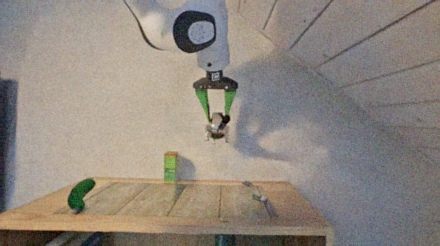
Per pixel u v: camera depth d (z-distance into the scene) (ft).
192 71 2.628
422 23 1.212
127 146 2.611
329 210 2.601
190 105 2.621
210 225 1.486
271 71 2.629
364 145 2.615
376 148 2.615
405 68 1.585
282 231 1.484
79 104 2.619
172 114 2.619
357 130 2.618
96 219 1.528
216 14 1.621
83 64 2.628
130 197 1.957
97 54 2.630
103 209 1.688
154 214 1.625
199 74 2.627
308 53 2.329
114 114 2.617
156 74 2.627
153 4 1.632
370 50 1.664
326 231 1.485
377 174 2.609
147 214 1.622
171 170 2.343
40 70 2.625
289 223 1.533
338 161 2.611
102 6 2.640
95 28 2.635
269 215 1.651
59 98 2.620
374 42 1.566
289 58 2.632
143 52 2.631
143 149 2.611
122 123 2.616
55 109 2.617
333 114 2.621
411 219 2.600
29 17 2.637
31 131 2.612
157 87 2.624
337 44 1.868
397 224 2.599
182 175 2.606
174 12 1.471
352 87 2.328
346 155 2.613
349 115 2.621
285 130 2.617
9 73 2.624
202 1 1.547
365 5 1.352
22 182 2.602
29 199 2.598
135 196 1.985
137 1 1.528
